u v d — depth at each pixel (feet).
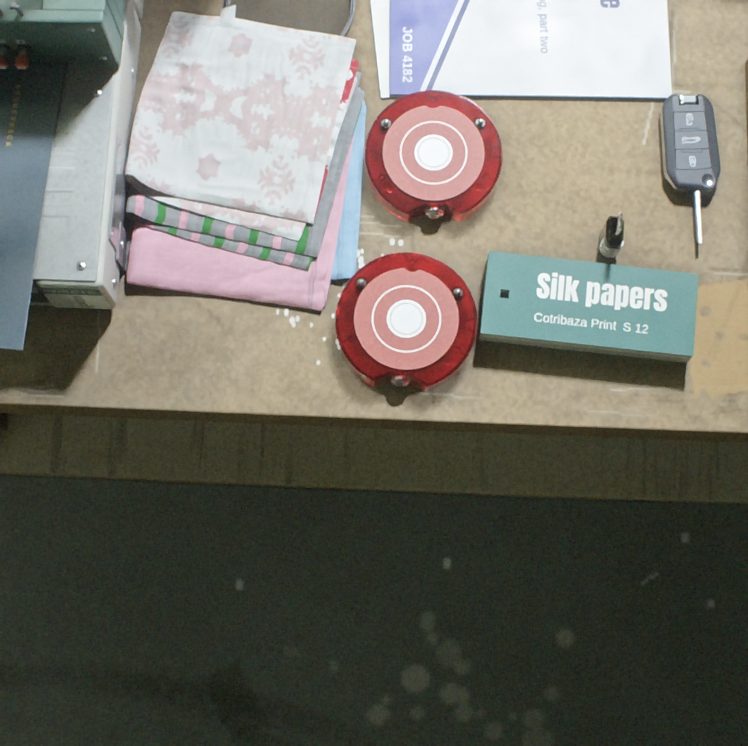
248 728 6.145
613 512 6.311
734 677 6.167
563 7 3.764
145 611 6.245
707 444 5.637
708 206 3.670
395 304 3.562
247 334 3.615
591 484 5.611
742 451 5.631
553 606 6.235
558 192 3.680
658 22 3.755
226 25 3.747
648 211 3.668
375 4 3.777
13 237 3.407
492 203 3.675
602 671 6.179
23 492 6.349
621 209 3.670
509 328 3.531
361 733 6.137
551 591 6.248
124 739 6.138
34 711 6.163
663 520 6.302
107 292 3.473
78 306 3.565
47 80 3.484
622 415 3.568
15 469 5.640
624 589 6.246
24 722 6.154
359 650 6.206
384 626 6.225
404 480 5.620
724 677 6.168
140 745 6.133
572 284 3.552
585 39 3.746
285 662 6.198
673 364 3.591
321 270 3.613
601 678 6.173
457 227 3.664
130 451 5.651
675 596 6.238
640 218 3.665
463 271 3.641
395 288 3.570
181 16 3.767
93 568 6.282
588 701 6.155
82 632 6.229
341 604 6.245
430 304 3.562
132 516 6.325
